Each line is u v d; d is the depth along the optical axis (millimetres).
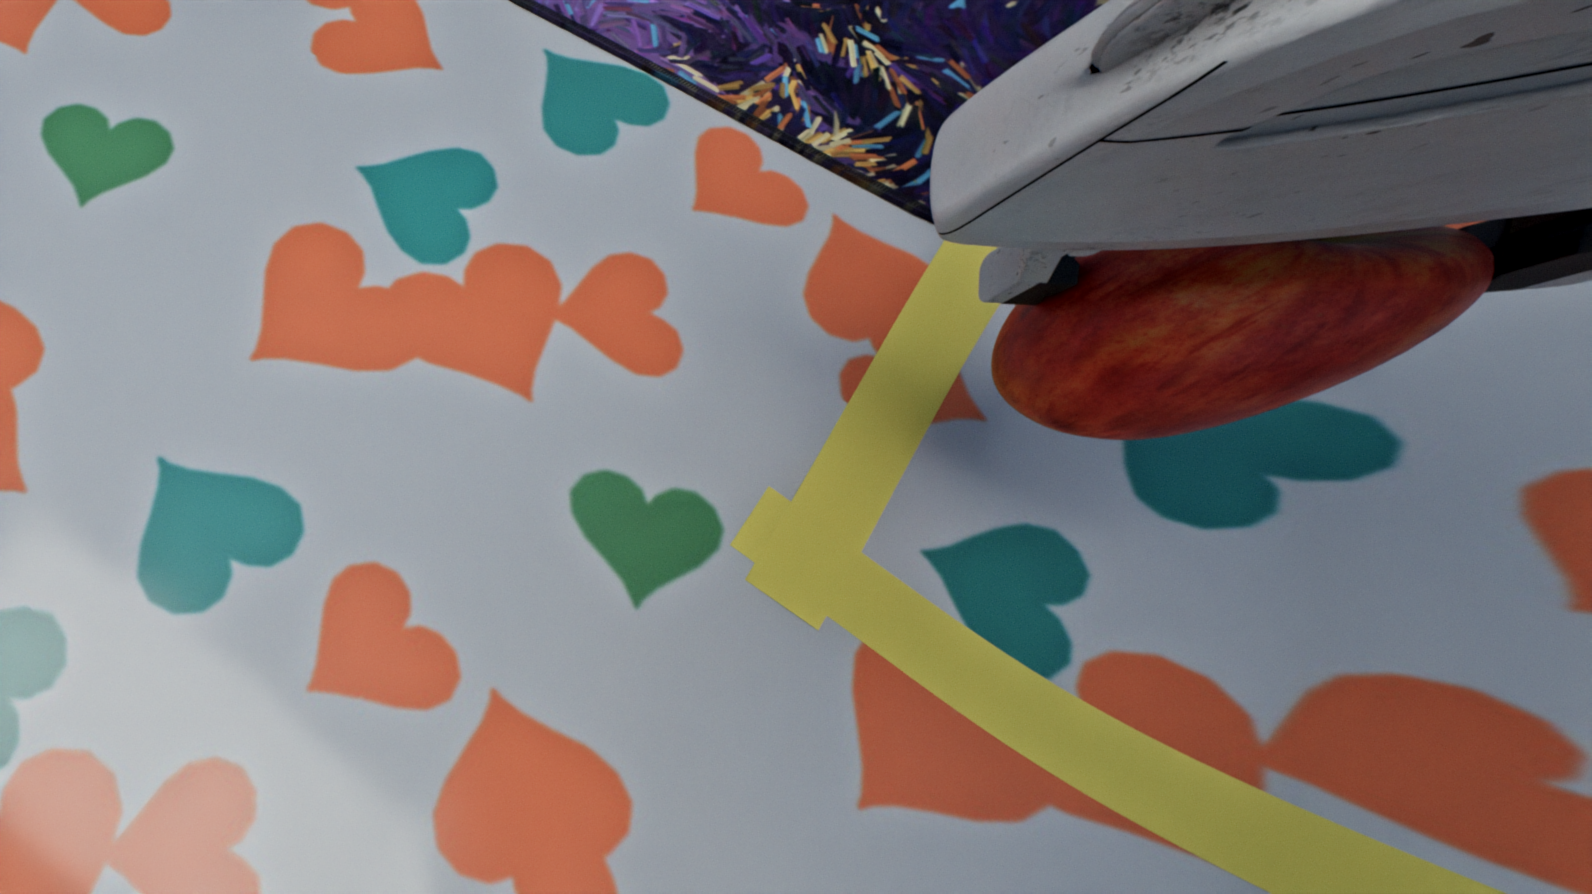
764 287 416
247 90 446
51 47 452
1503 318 410
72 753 342
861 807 341
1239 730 354
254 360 397
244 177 429
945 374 403
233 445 384
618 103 449
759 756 347
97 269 411
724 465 386
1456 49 226
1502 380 401
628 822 338
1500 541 380
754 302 413
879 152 440
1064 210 262
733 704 353
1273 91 229
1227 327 296
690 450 388
